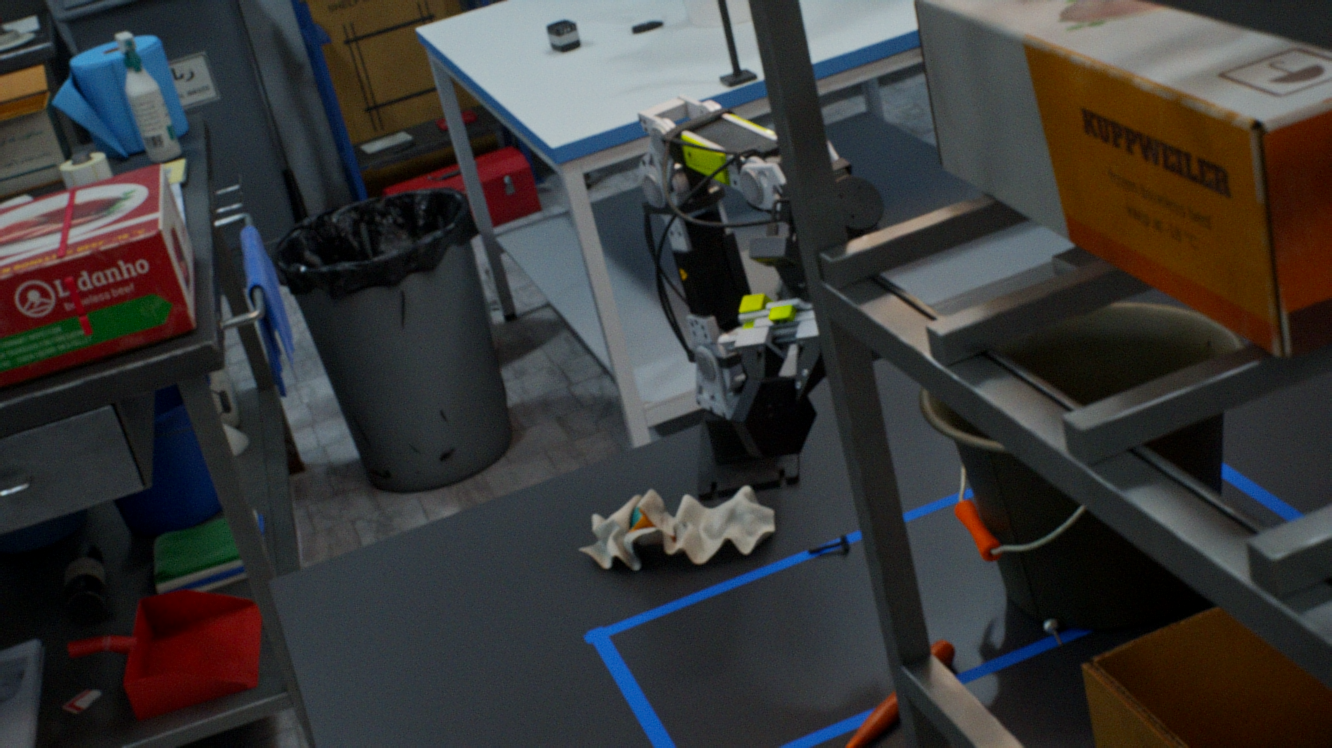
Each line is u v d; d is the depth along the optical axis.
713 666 2.033
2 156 3.937
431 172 6.345
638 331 4.201
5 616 3.670
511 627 2.203
